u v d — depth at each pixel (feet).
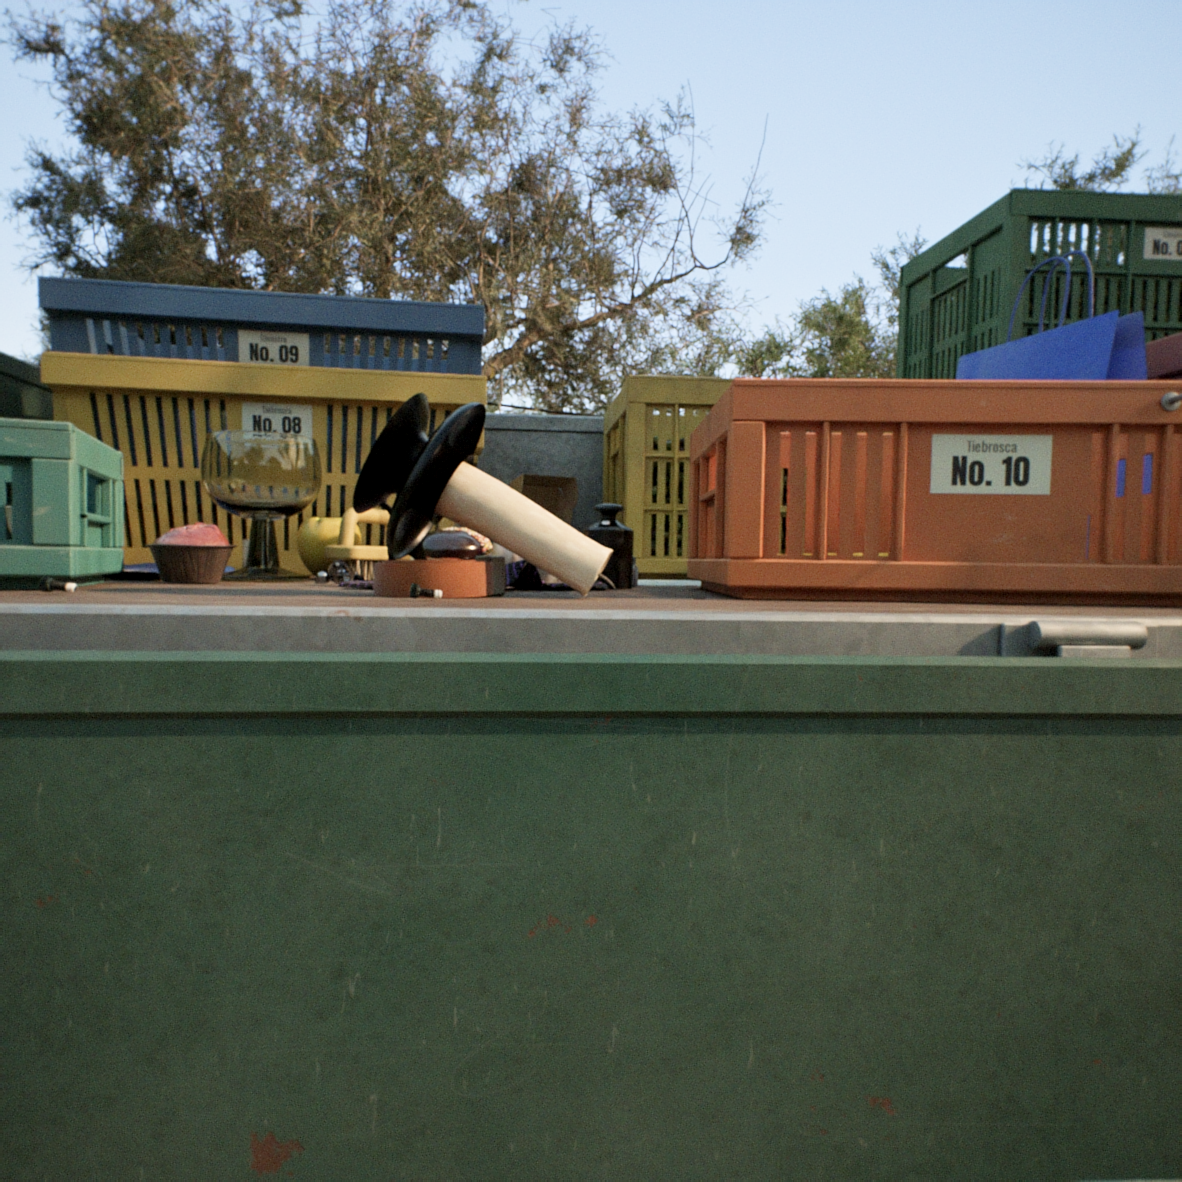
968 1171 1.525
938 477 2.302
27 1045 1.391
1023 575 2.283
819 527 2.298
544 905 1.470
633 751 1.491
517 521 2.176
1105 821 1.565
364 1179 1.432
